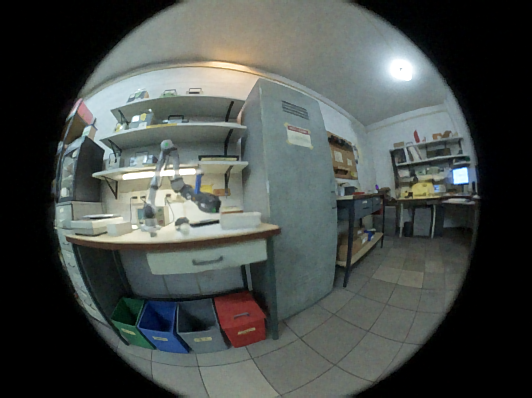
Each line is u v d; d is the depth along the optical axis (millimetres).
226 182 1045
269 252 548
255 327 522
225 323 482
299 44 793
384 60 532
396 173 1951
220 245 440
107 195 548
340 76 1234
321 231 864
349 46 608
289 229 743
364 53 613
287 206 743
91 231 190
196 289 868
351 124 2172
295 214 766
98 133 406
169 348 262
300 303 772
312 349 405
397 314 350
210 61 946
